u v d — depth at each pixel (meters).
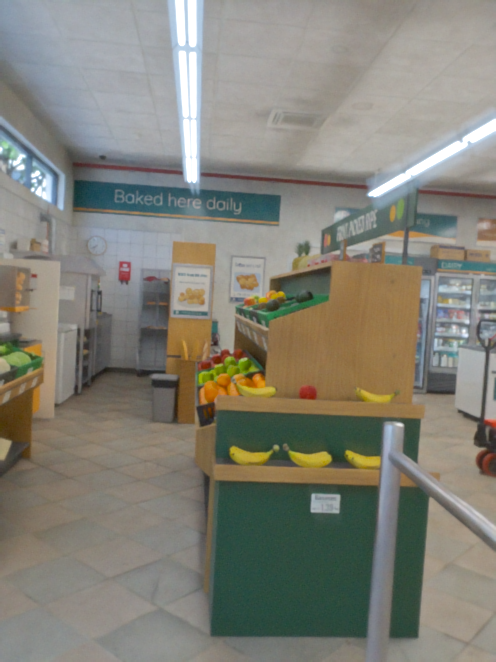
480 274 8.968
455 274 8.887
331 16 4.041
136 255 9.223
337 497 2.235
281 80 5.272
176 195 9.209
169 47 4.722
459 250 9.216
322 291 3.101
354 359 2.548
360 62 4.776
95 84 5.657
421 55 4.576
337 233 4.048
